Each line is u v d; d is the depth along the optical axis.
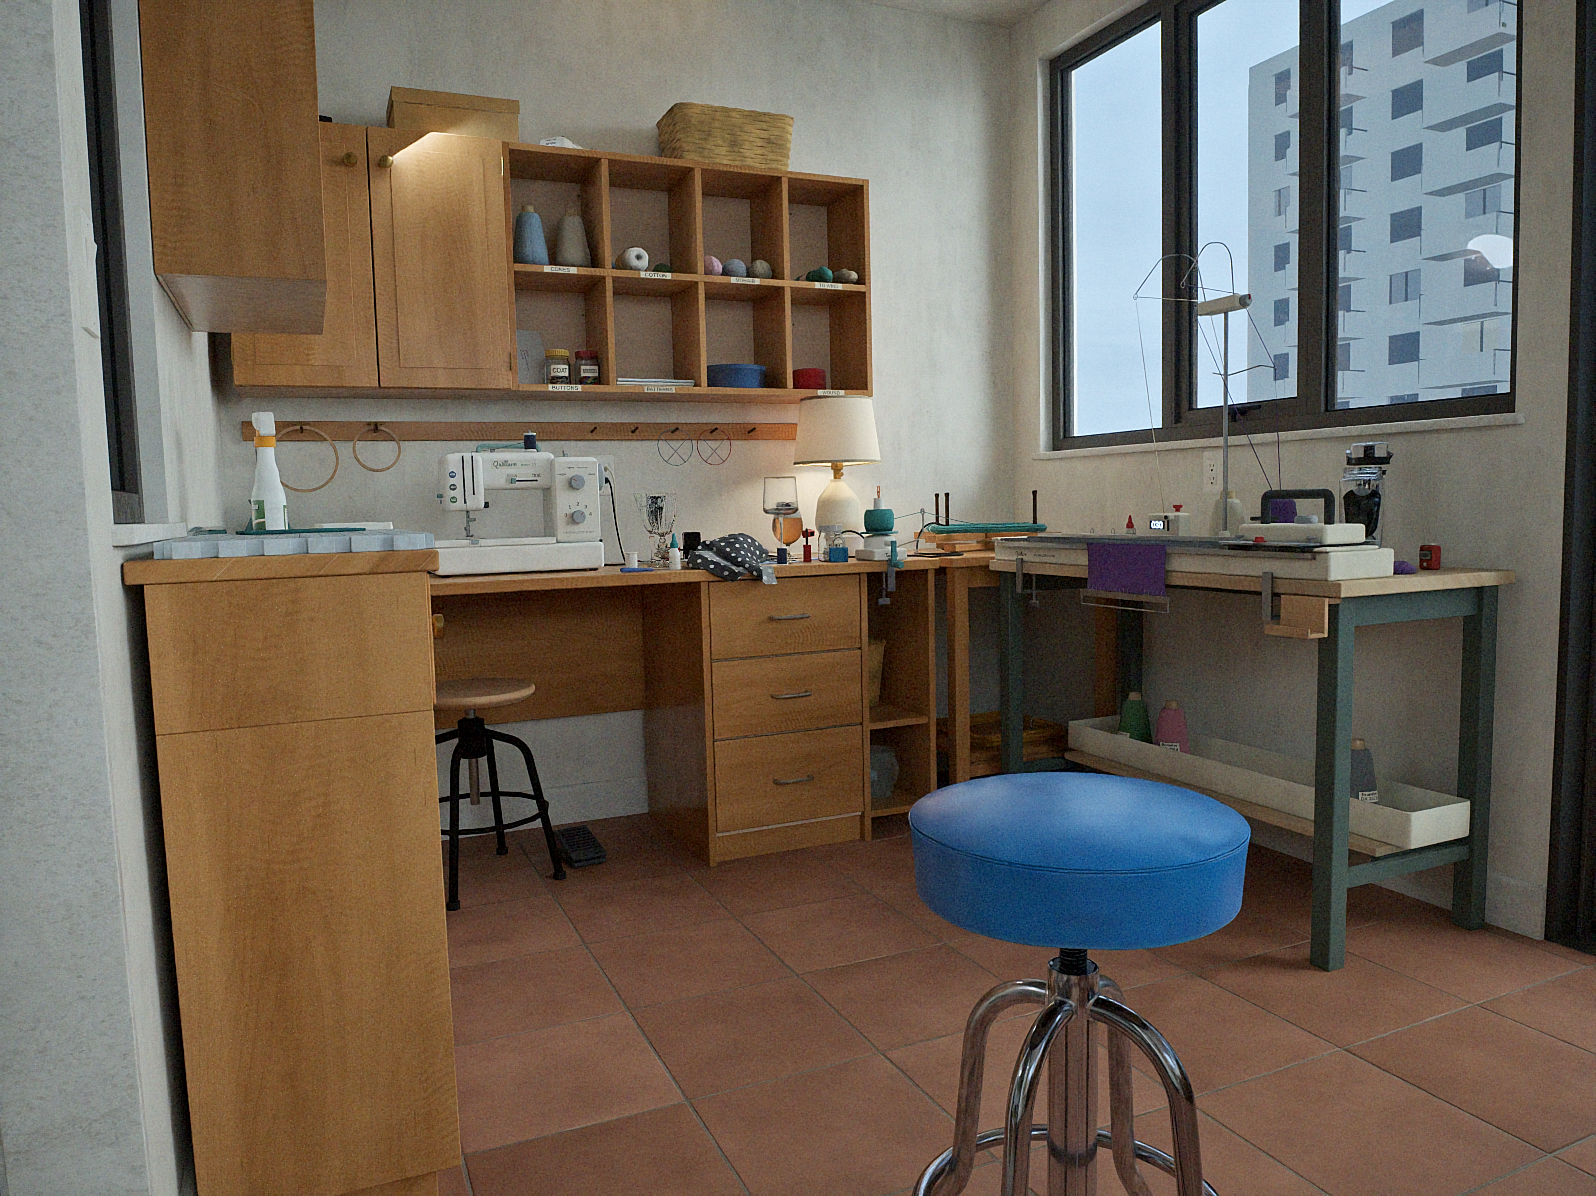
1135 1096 1.632
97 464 1.083
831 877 2.640
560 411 3.070
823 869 2.700
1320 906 2.043
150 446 1.593
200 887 1.231
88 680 1.026
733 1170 1.479
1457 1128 1.516
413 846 1.324
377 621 1.288
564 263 2.857
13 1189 1.030
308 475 2.820
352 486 2.865
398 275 2.618
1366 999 1.919
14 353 0.983
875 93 3.387
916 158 3.461
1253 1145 1.498
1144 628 3.158
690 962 2.165
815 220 3.329
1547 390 2.080
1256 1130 1.532
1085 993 1.082
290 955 1.276
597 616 3.105
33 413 0.992
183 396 1.914
